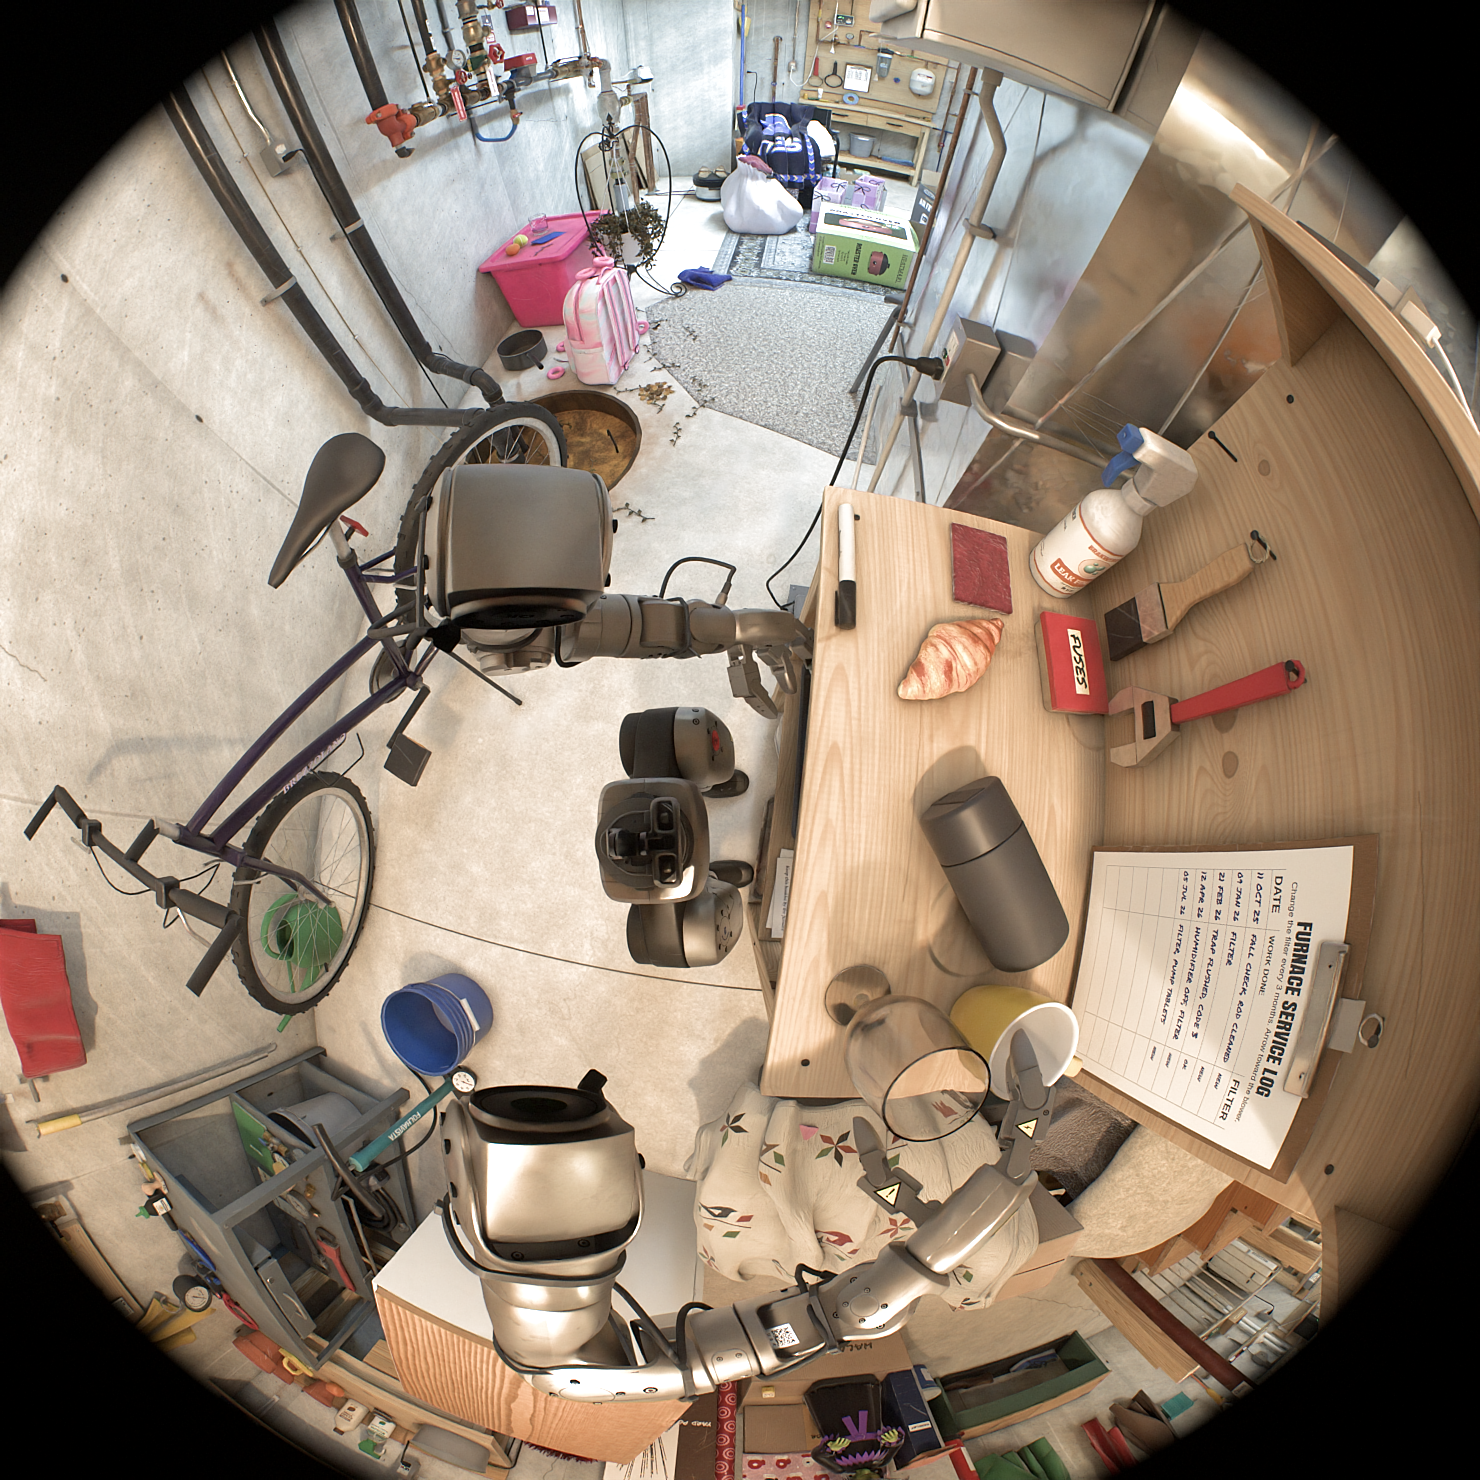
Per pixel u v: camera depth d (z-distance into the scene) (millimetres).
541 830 1225
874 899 399
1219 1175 312
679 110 1538
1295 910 149
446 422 1075
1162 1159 416
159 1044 423
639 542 1397
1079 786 418
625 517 1416
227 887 802
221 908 344
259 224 296
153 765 580
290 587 992
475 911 1176
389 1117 907
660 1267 629
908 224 1595
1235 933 196
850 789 418
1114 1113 589
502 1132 117
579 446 1597
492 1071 1075
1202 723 287
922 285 619
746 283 1723
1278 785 198
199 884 702
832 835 410
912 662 442
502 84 459
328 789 907
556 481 174
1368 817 112
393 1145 881
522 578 152
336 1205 544
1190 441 333
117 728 469
